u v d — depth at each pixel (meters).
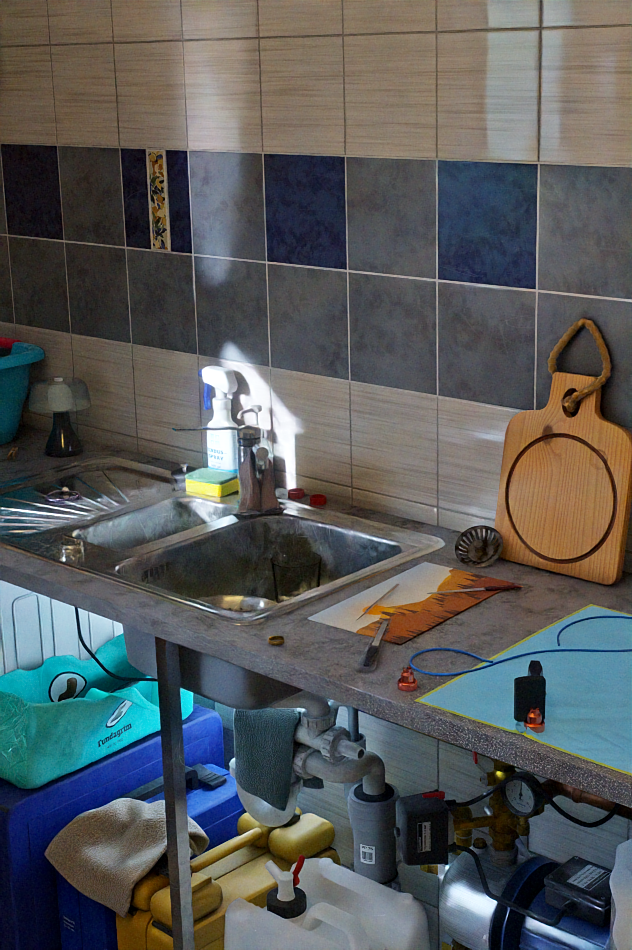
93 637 2.980
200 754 3.019
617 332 2.261
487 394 2.457
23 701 2.675
